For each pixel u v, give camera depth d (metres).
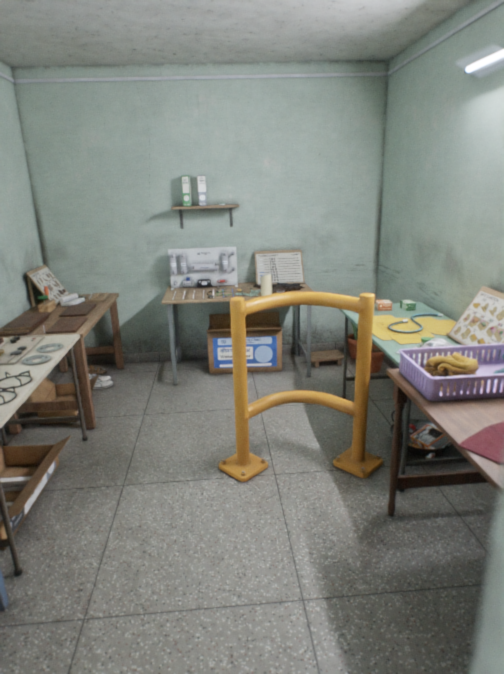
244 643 1.775
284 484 2.709
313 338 4.763
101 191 4.183
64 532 2.386
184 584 2.049
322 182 4.297
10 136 3.758
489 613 0.352
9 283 3.596
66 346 2.845
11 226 3.687
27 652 1.769
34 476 2.577
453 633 1.787
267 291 3.905
